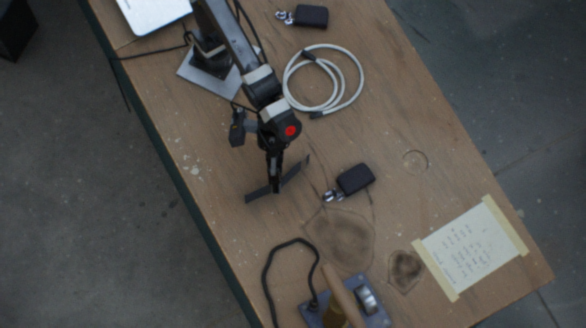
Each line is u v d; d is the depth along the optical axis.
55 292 3.415
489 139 3.569
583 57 3.655
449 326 2.493
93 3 2.722
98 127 3.574
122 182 3.520
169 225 3.480
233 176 2.594
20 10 3.468
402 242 2.550
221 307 3.405
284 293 2.514
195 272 3.437
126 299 3.410
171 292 3.418
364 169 2.574
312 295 2.370
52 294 3.413
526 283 2.523
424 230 2.558
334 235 2.554
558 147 3.562
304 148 2.615
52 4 3.701
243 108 2.476
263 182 2.590
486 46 3.664
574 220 3.491
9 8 3.381
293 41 2.695
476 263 2.535
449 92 3.616
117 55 2.683
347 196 2.564
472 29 3.682
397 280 2.523
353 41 2.696
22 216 3.485
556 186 3.524
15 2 3.402
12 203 3.498
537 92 3.618
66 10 3.695
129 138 3.563
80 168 3.533
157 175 3.528
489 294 2.515
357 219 2.565
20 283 3.422
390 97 2.654
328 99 2.651
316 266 2.532
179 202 3.502
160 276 3.432
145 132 3.569
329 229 2.558
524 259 2.539
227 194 2.581
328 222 2.563
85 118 3.582
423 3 3.708
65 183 3.518
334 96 2.646
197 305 3.406
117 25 2.705
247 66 2.325
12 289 3.416
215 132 2.625
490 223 2.563
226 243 2.547
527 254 2.543
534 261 2.538
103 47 3.433
